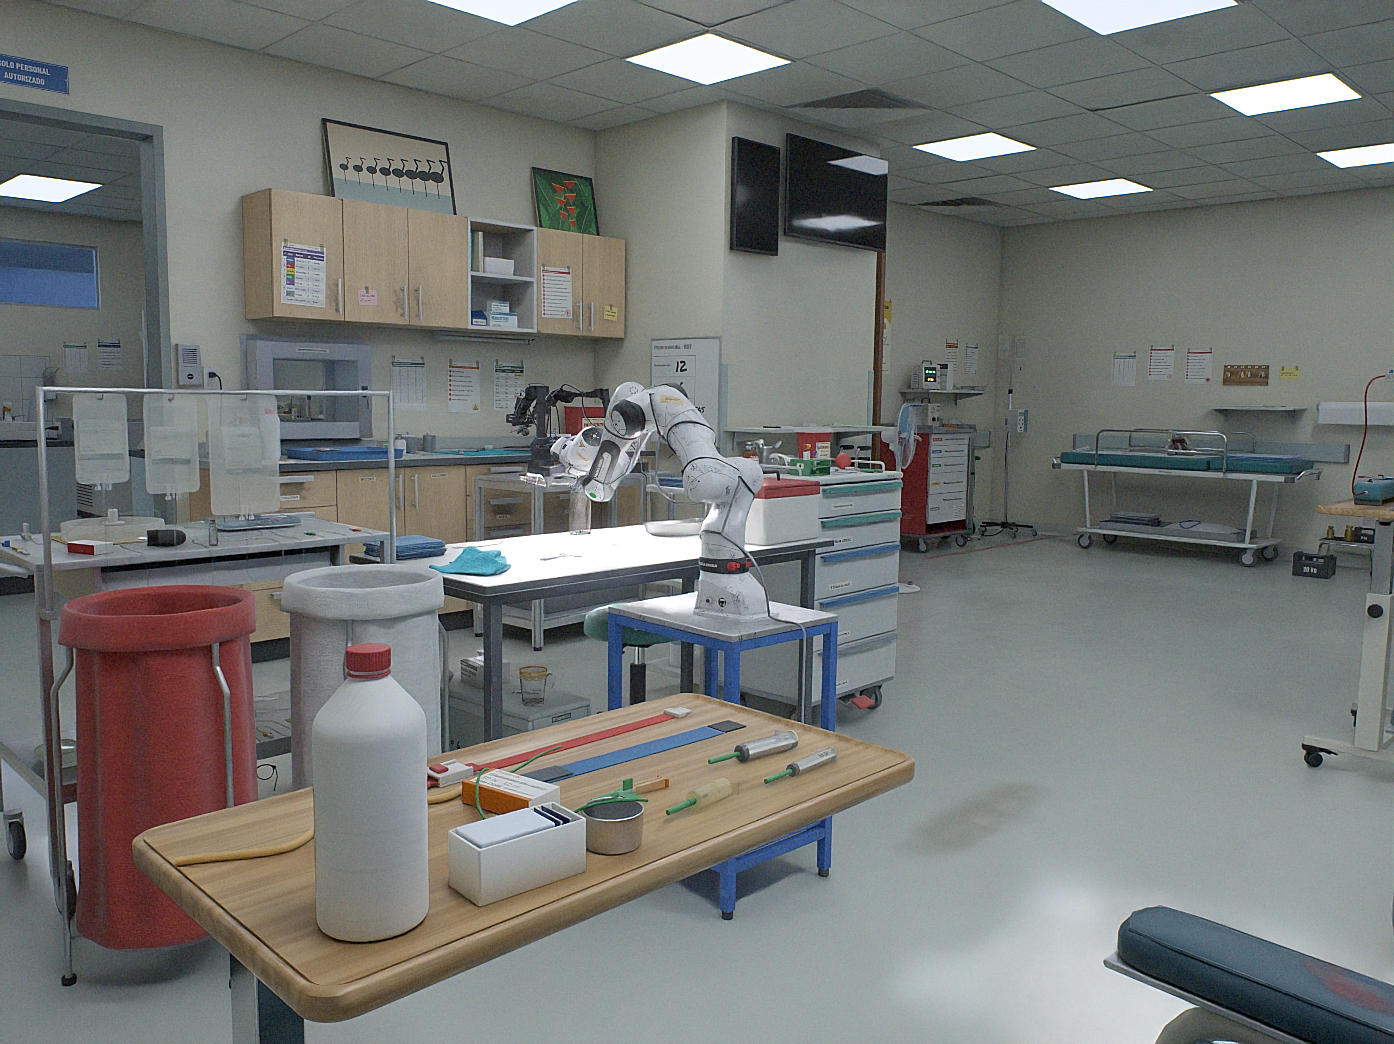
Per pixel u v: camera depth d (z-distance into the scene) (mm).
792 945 2438
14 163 7817
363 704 840
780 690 3957
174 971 2290
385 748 834
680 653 4417
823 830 2763
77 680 2148
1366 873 2851
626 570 3009
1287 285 8432
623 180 6477
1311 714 4308
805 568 3664
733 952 2404
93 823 2165
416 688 2508
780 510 3513
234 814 1097
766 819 1093
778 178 6117
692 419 2742
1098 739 3954
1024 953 2416
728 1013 2166
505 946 867
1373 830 3140
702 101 5925
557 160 6449
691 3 4448
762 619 2643
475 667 3190
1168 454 8669
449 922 883
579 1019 2137
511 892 929
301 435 5354
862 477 3984
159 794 2127
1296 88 5464
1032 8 4441
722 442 6061
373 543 3140
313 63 5328
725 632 2505
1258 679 4843
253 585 4778
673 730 1398
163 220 4916
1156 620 6120
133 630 2078
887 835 3059
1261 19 4524
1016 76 5381
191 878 955
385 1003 794
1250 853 2969
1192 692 4611
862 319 6884
